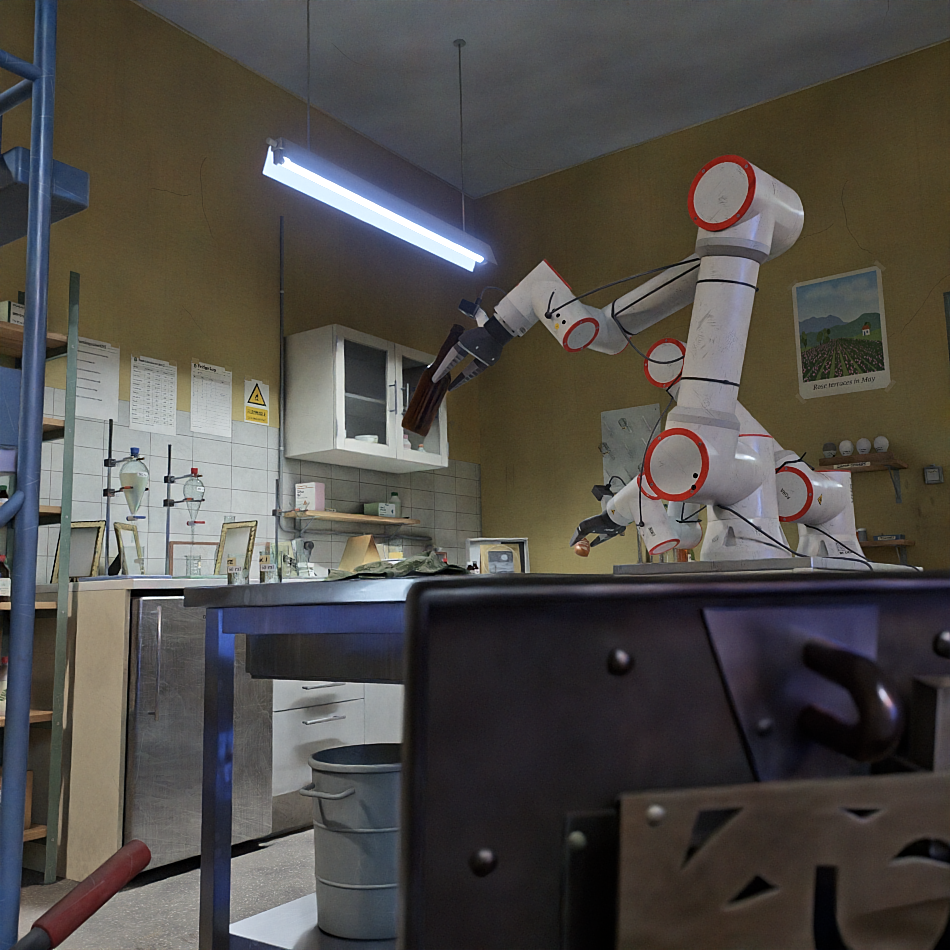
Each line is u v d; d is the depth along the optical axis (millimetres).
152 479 3626
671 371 2145
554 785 324
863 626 345
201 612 3024
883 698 303
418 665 296
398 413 4373
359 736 3617
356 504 4561
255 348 4129
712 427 1437
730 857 305
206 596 1742
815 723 332
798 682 340
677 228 4881
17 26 3371
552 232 5339
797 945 313
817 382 4378
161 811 2834
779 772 341
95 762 2849
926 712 330
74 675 2961
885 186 4293
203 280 3931
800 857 311
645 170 5027
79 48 3567
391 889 1666
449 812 316
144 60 3805
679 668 332
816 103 4520
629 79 4443
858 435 4248
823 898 352
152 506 3614
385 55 4200
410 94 4524
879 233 4286
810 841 311
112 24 3699
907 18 4044
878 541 3948
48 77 1143
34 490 1072
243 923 1763
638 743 330
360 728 3626
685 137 4909
